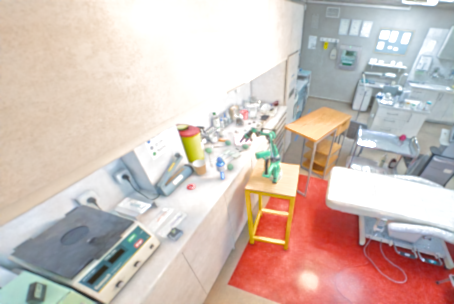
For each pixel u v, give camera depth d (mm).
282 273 2016
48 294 701
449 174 2618
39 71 463
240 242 2253
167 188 1397
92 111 583
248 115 2604
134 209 1216
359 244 2335
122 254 914
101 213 990
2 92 418
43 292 696
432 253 2195
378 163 3316
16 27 417
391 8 4587
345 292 1917
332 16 4977
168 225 1228
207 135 1992
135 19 641
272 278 1971
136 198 1286
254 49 1515
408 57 5078
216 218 1541
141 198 1289
